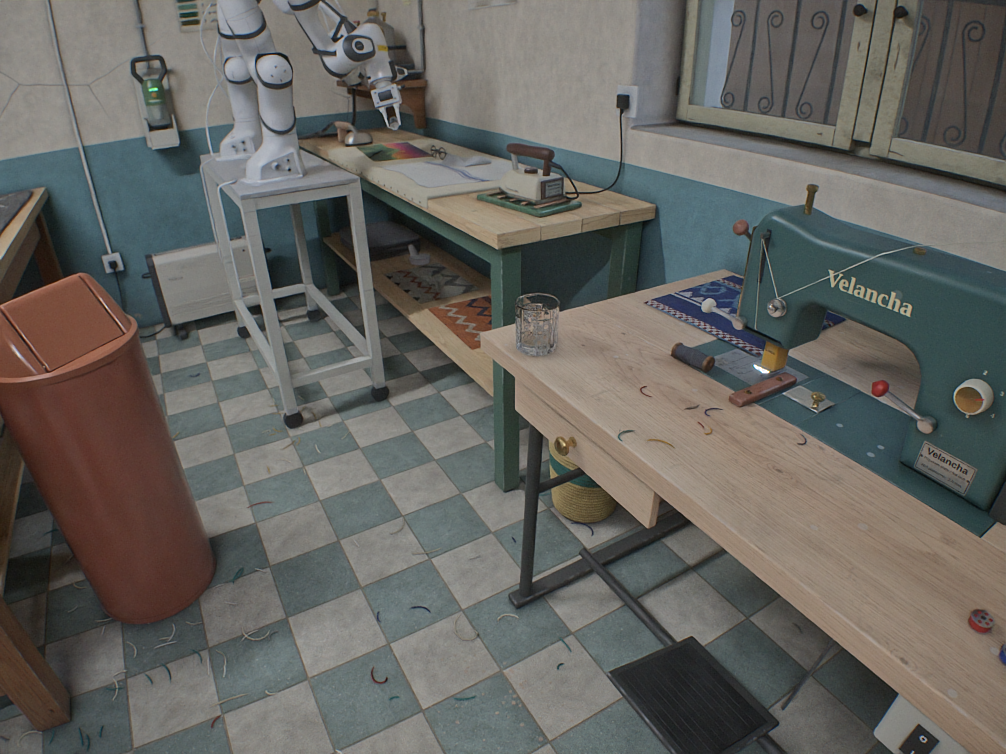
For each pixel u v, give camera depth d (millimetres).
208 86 2726
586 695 1304
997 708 482
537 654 1400
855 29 1196
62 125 2484
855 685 1283
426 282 2550
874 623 581
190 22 2559
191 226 2966
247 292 3042
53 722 1195
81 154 2562
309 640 1439
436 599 1547
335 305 3249
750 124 1507
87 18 2350
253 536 1749
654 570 1616
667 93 1685
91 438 1199
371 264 2804
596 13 1647
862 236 817
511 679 1344
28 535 1733
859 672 1311
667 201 1618
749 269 945
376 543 1721
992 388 662
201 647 1414
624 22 1566
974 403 666
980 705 488
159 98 2537
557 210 1575
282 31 2778
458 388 2464
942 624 572
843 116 1284
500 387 1713
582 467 1003
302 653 1406
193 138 2794
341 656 1400
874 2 1140
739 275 1443
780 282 898
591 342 1144
